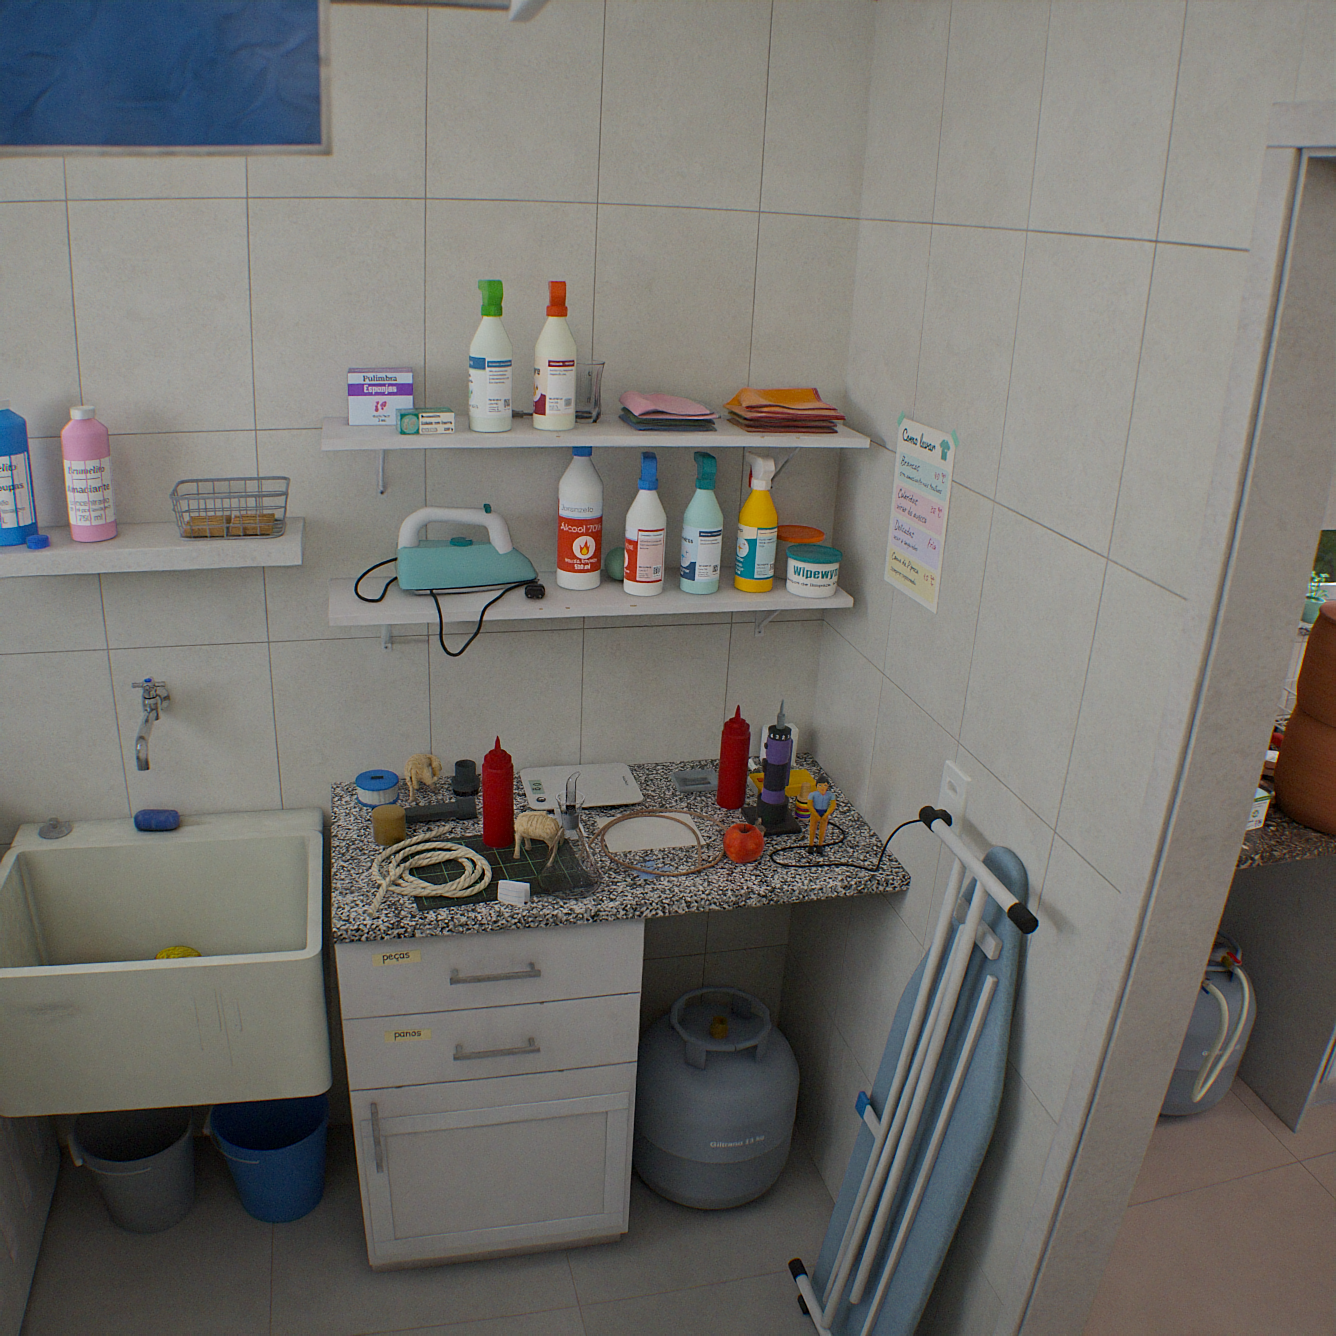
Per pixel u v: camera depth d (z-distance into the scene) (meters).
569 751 2.400
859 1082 2.327
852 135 2.063
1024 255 1.603
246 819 2.242
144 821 2.160
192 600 2.102
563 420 1.970
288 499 2.077
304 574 2.135
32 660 2.067
